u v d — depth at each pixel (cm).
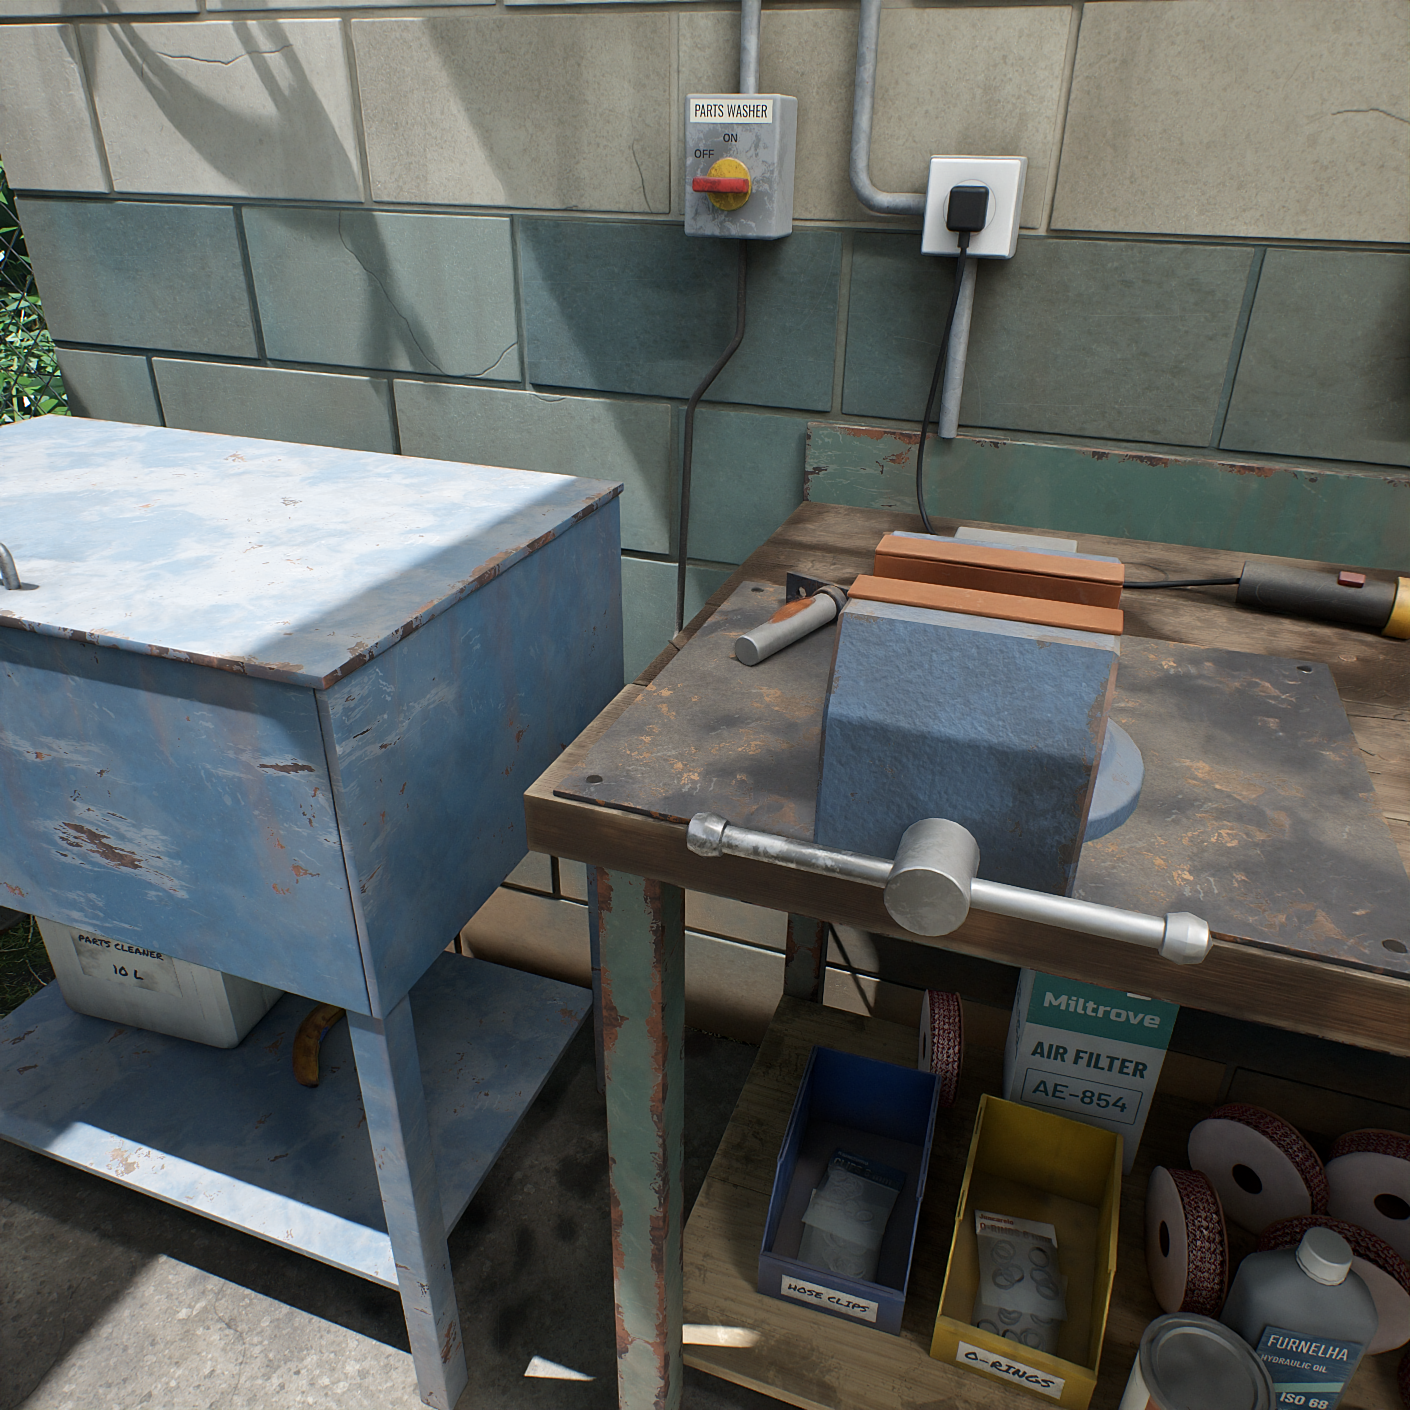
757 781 68.9
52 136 139.9
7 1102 134.4
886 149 108.0
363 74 122.6
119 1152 128.1
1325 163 96.3
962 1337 102.9
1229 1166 118.5
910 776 49.6
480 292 129.6
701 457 129.3
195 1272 133.9
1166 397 109.3
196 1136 130.3
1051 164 104.0
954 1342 103.7
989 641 47.4
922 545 56.7
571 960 175.8
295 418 146.6
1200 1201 106.5
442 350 134.8
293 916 88.8
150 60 130.7
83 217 144.1
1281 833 64.6
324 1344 126.2
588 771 69.7
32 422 139.1
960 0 100.7
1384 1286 101.3
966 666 47.7
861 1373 104.6
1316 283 100.7
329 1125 132.1
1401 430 103.6
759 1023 167.3
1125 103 99.4
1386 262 98.2
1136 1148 122.9
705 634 89.4
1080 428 113.4
